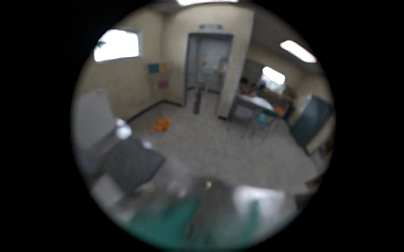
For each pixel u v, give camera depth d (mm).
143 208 136
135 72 1255
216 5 571
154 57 1497
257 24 846
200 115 2199
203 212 167
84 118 172
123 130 363
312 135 1220
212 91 4199
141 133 1407
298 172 948
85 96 264
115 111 1139
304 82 1749
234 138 1672
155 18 767
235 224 131
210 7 629
